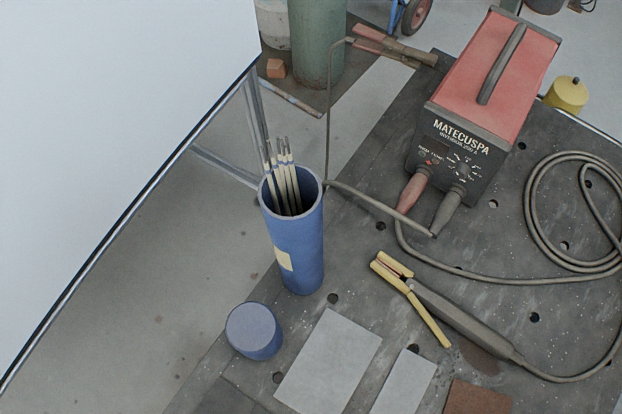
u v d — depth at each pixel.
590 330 0.676
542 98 1.471
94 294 1.575
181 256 1.640
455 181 0.735
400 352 0.672
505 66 0.616
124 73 0.618
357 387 0.650
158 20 0.624
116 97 0.628
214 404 0.636
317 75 1.861
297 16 1.599
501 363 0.660
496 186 0.795
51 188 0.592
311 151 1.830
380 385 0.651
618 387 0.632
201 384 0.653
